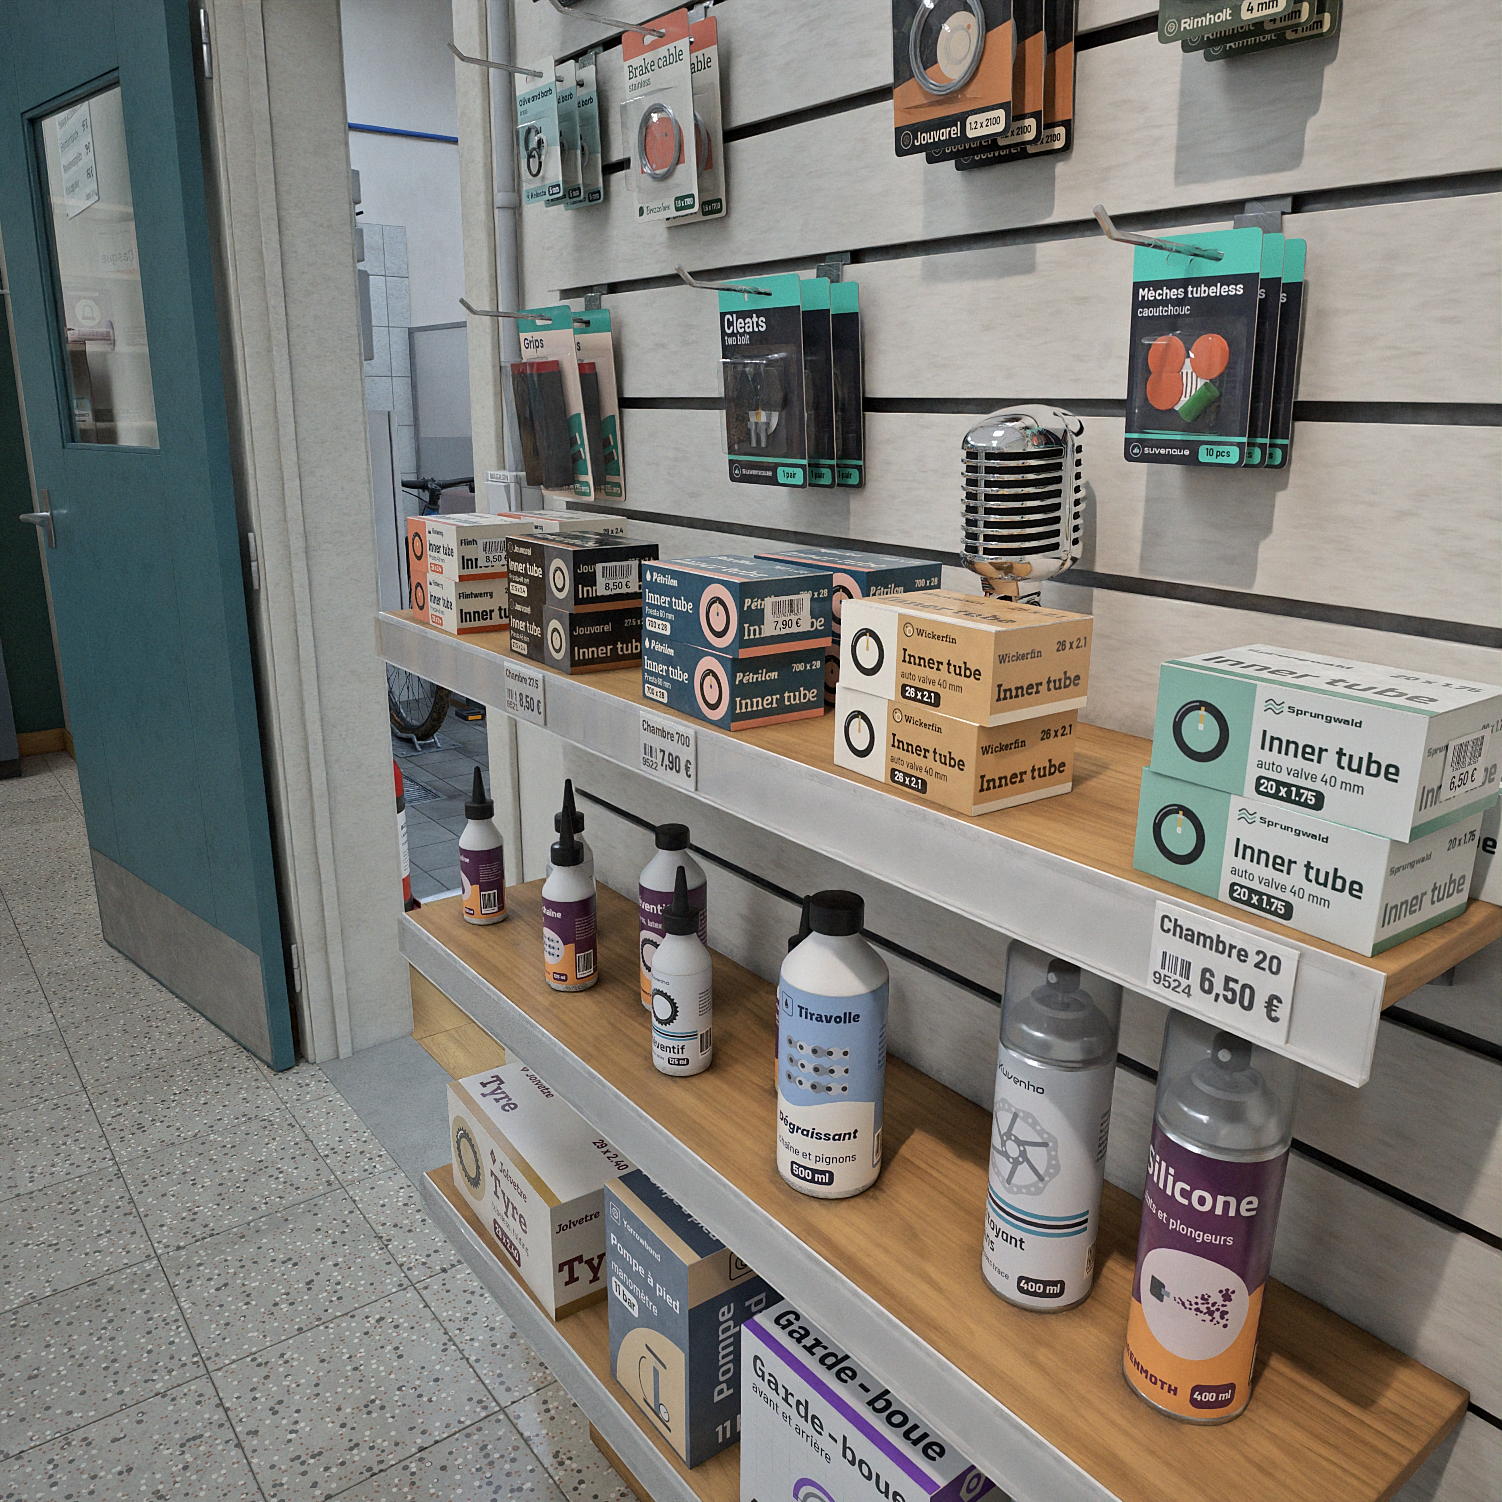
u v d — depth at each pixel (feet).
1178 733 1.563
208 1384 5.349
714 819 3.568
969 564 2.213
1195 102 2.041
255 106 6.470
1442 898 1.469
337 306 7.011
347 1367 5.464
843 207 2.743
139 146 6.612
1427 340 1.813
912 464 2.705
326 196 6.835
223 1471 4.904
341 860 7.794
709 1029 2.977
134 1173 6.823
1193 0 1.845
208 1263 6.115
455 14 4.159
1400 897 1.401
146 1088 7.679
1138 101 2.124
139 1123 7.303
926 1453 2.402
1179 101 2.063
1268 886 1.491
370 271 16.085
